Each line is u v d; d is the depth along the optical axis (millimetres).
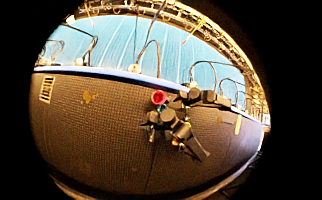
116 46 1495
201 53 1910
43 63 874
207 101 377
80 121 601
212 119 859
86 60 1361
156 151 724
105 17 1397
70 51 1252
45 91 536
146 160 705
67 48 1218
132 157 682
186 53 1795
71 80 581
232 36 51
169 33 1729
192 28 1900
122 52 1521
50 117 511
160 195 724
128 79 661
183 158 778
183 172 780
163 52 1674
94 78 633
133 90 697
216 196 698
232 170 1082
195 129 805
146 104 715
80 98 605
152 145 718
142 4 1312
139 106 704
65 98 567
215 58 2035
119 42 1505
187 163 789
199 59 1872
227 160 978
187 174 792
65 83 565
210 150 859
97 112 637
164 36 1703
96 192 572
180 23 1852
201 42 1951
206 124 838
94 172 598
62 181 458
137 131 697
